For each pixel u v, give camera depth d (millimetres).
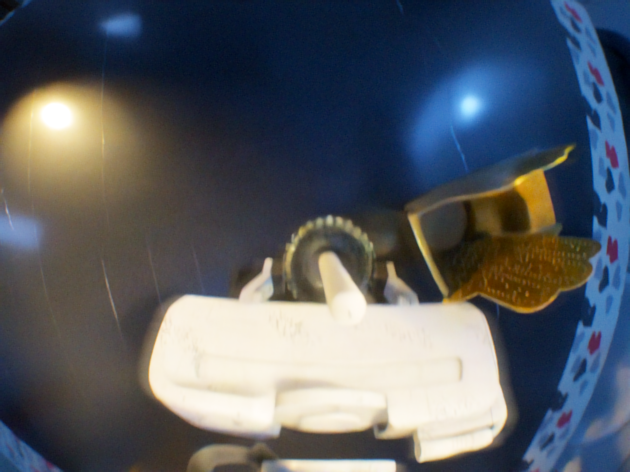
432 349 134
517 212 175
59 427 242
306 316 153
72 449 244
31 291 231
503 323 234
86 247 229
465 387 114
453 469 243
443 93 223
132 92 222
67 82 220
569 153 225
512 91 223
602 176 227
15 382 240
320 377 127
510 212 182
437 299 232
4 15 354
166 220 228
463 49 221
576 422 246
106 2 214
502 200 187
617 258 233
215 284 231
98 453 243
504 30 219
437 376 123
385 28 220
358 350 136
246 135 225
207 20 219
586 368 240
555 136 225
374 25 220
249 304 160
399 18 219
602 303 235
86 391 237
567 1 212
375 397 109
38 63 216
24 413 243
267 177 227
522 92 223
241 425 106
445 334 141
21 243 229
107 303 232
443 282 160
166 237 229
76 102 221
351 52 222
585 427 312
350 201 228
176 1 217
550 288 97
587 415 323
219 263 230
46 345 235
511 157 226
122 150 225
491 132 225
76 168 225
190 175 226
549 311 234
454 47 221
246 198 228
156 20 218
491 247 184
